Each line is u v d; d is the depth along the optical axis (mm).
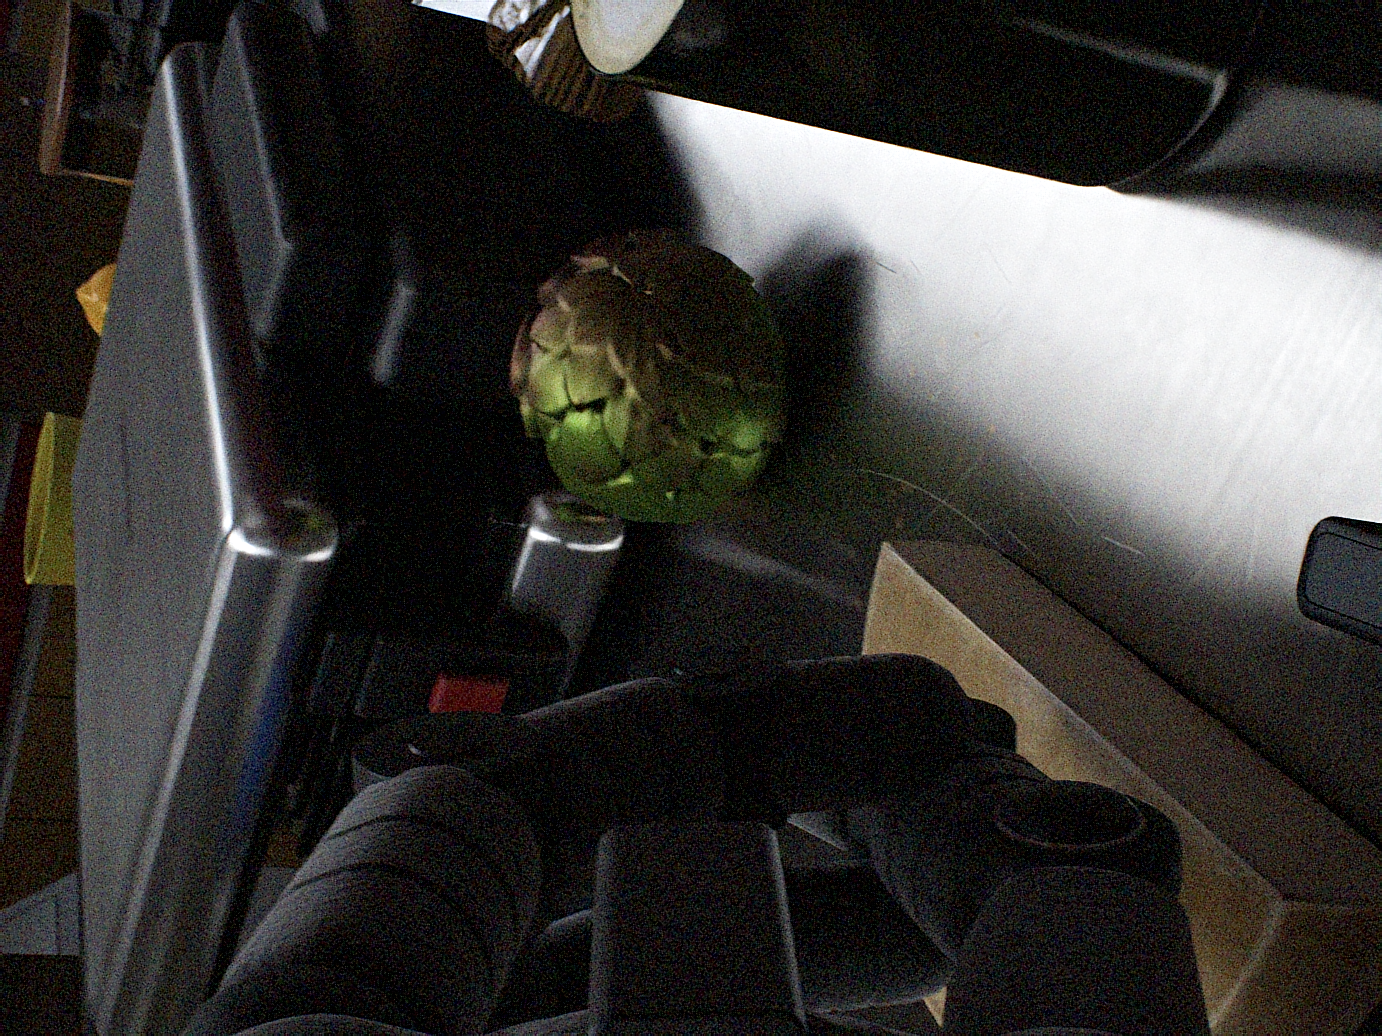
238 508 502
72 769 3739
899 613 377
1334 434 315
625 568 573
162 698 548
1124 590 360
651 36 323
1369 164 315
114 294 756
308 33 651
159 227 667
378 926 189
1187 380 350
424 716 245
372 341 548
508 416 564
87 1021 677
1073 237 389
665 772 246
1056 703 323
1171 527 349
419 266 532
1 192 3937
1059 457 384
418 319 535
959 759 263
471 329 541
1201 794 297
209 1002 179
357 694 536
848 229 477
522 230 570
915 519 431
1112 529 365
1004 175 415
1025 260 404
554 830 235
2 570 3451
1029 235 403
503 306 540
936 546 391
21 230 3825
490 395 555
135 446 655
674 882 145
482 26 699
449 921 197
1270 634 323
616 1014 126
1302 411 322
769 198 521
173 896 561
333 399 567
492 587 551
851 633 451
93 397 776
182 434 572
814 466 478
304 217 540
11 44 6401
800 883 269
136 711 586
